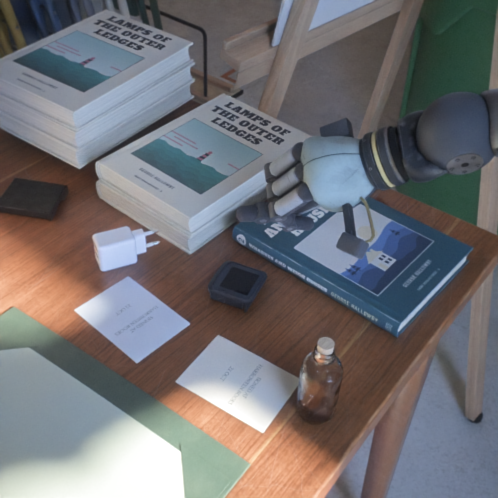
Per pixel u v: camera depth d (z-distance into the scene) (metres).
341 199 0.712
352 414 0.719
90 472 0.658
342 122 0.748
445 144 0.659
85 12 1.936
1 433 0.684
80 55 0.999
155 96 1.026
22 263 0.857
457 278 0.871
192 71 2.430
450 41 1.776
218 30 2.977
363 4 1.352
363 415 0.719
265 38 1.234
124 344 0.771
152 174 0.902
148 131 1.076
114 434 0.687
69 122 0.917
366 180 0.708
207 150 0.947
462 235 0.930
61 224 0.911
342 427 0.707
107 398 0.717
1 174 0.981
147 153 0.935
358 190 0.710
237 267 0.842
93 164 1.009
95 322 0.792
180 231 0.868
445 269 0.846
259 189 0.939
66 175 0.987
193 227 0.866
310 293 0.840
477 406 1.588
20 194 0.930
